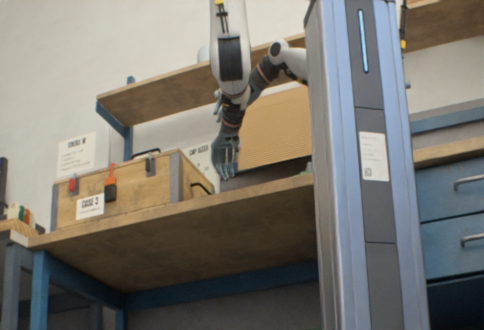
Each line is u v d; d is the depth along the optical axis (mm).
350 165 1079
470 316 1935
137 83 2478
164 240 2055
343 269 1025
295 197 1820
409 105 2374
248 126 2307
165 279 2402
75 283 2229
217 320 2433
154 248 2113
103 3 3049
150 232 1990
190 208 1864
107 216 2036
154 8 2923
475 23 2226
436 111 2332
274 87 2593
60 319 2686
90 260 2182
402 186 1093
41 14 3192
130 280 2392
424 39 2304
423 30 2257
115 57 2933
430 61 2387
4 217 2303
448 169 1659
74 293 2429
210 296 2398
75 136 2858
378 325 1014
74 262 2191
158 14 2905
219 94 1868
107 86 2906
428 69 2382
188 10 2849
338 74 1123
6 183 2944
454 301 1770
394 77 1156
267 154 2253
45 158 2892
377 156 1096
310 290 2335
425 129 2306
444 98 2333
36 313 2007
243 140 2300
